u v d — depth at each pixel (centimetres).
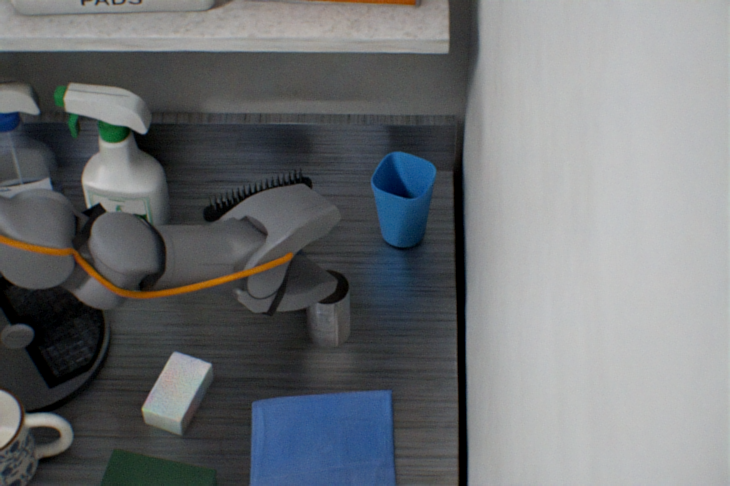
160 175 179.3
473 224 162.2
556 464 75.2
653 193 47.6
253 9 151.8
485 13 143.1
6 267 139.2
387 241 183.0
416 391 170.7
